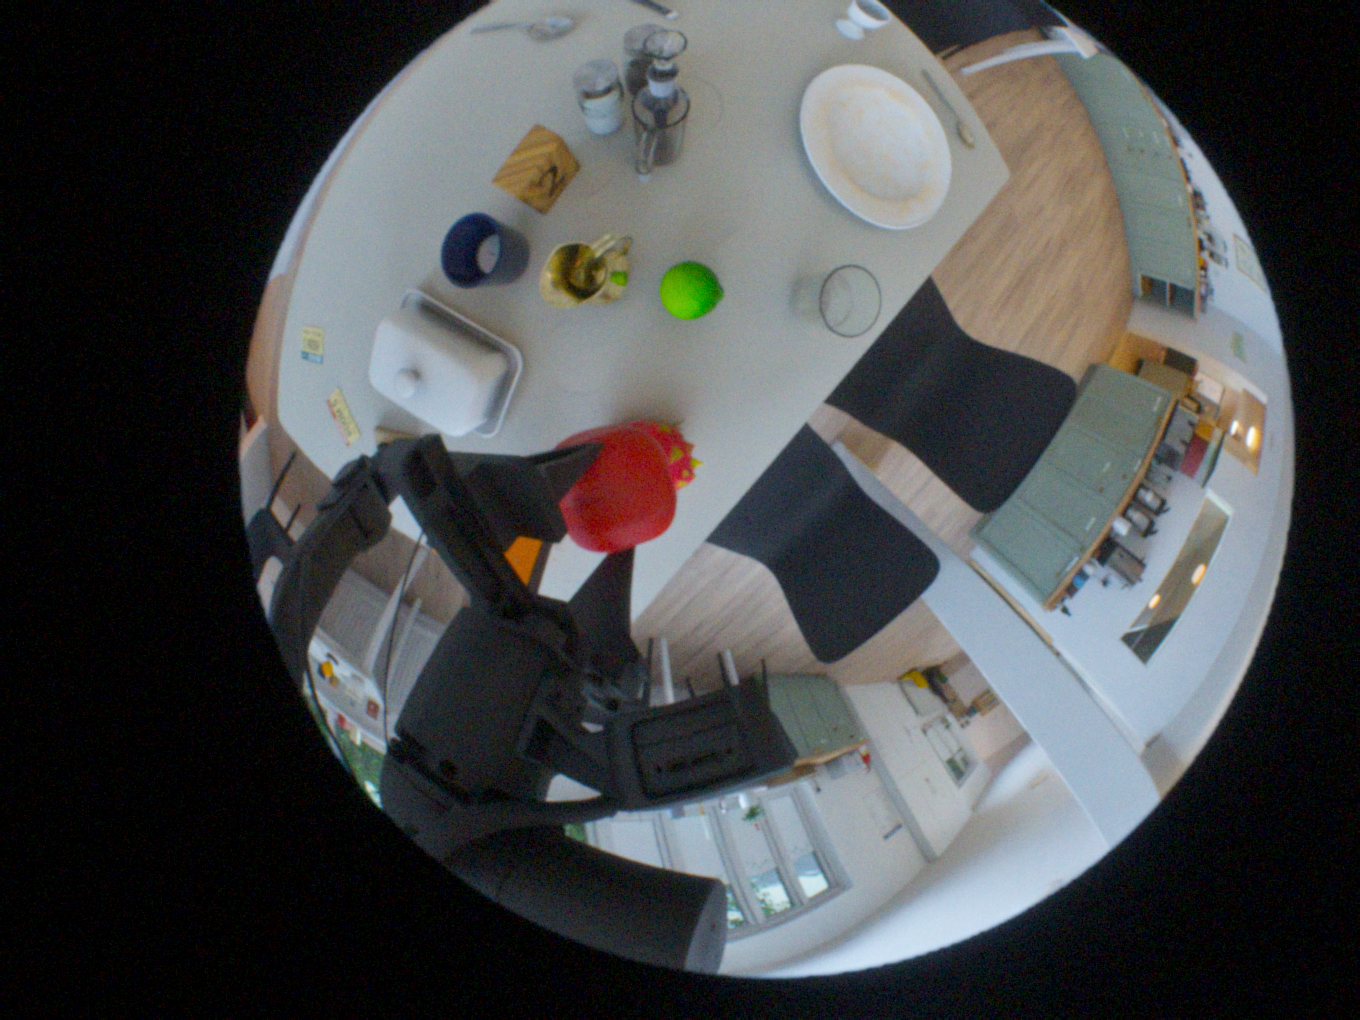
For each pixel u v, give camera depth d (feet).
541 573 0.736
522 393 0.921
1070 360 5.913
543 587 1.315
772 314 1.085
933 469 2.380
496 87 0.353
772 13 0.463
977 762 10.681
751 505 2.806
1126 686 3.103
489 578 0.252
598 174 0.686
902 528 2.403
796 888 2.877
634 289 0.903
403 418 0.755
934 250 1.135
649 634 5.432
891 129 0.813
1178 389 6.307
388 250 0.474
